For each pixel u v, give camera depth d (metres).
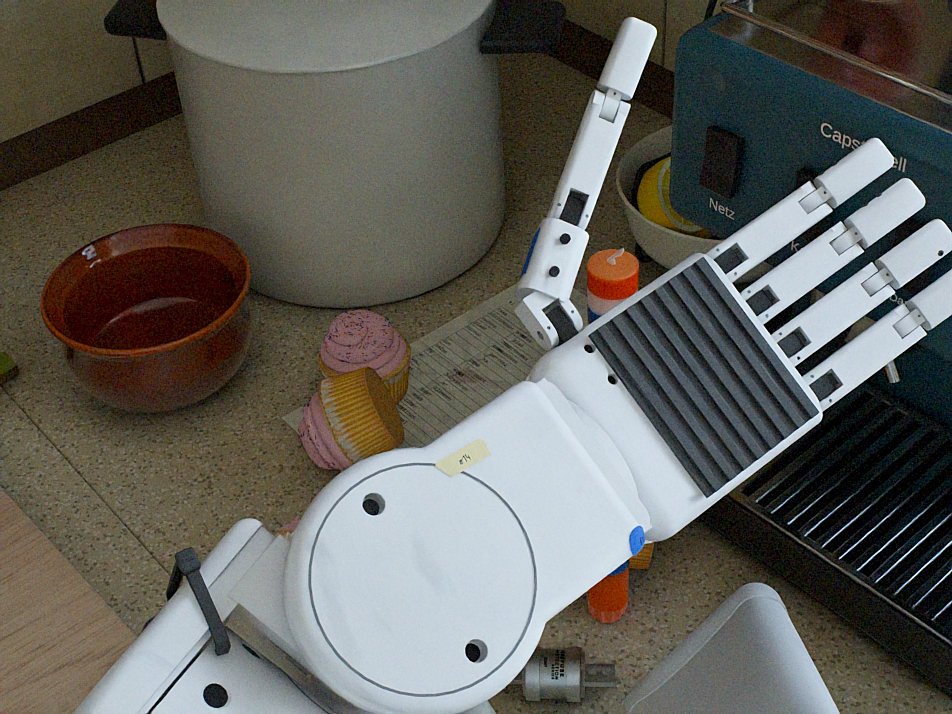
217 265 0.981
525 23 0.970
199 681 0.423
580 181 0.533
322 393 0.877
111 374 0.910
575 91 1.248
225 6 0.948
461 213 1.016
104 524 0.880
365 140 0.936
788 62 0.649
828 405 0.533
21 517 0.863
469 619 0.426
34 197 1.162
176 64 0.966
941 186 0.599
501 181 1.068
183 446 0.930
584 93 1.245
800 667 0.622
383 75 0.910
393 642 0.419
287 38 0.914
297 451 0.921
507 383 0.961
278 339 1.008
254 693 0.431
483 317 1.015
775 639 0.645
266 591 0.436
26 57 1.151
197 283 1.011
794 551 0.784
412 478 0.435
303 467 0.909
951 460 0.820
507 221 1.104
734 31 0.673
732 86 0.664
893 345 0.539
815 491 0.806
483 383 0.962
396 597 0.423
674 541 0.847
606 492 0.448
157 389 0.915
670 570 0.830
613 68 0.539
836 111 0.626
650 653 0.786
